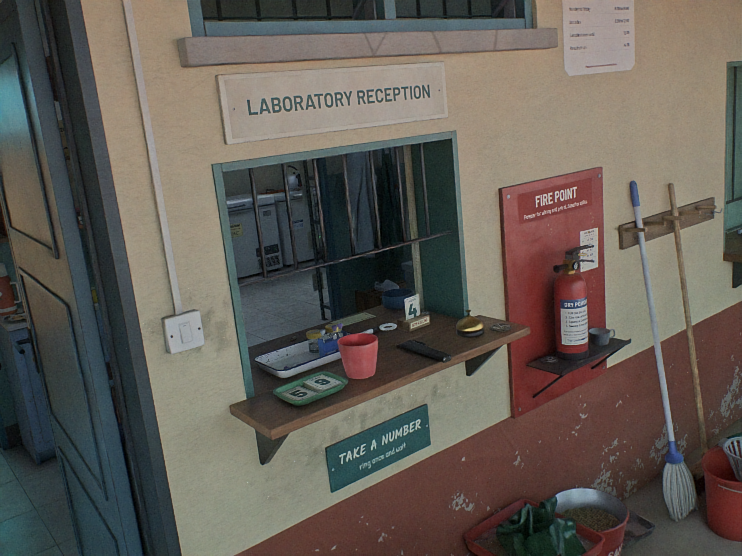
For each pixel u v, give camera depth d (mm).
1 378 3981
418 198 2262
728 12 2977
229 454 1760
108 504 1928
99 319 3890
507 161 2252
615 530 2373
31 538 3112
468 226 2180
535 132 2317
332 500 1983
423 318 2187
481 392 2313
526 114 2279
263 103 1679
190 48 1519
